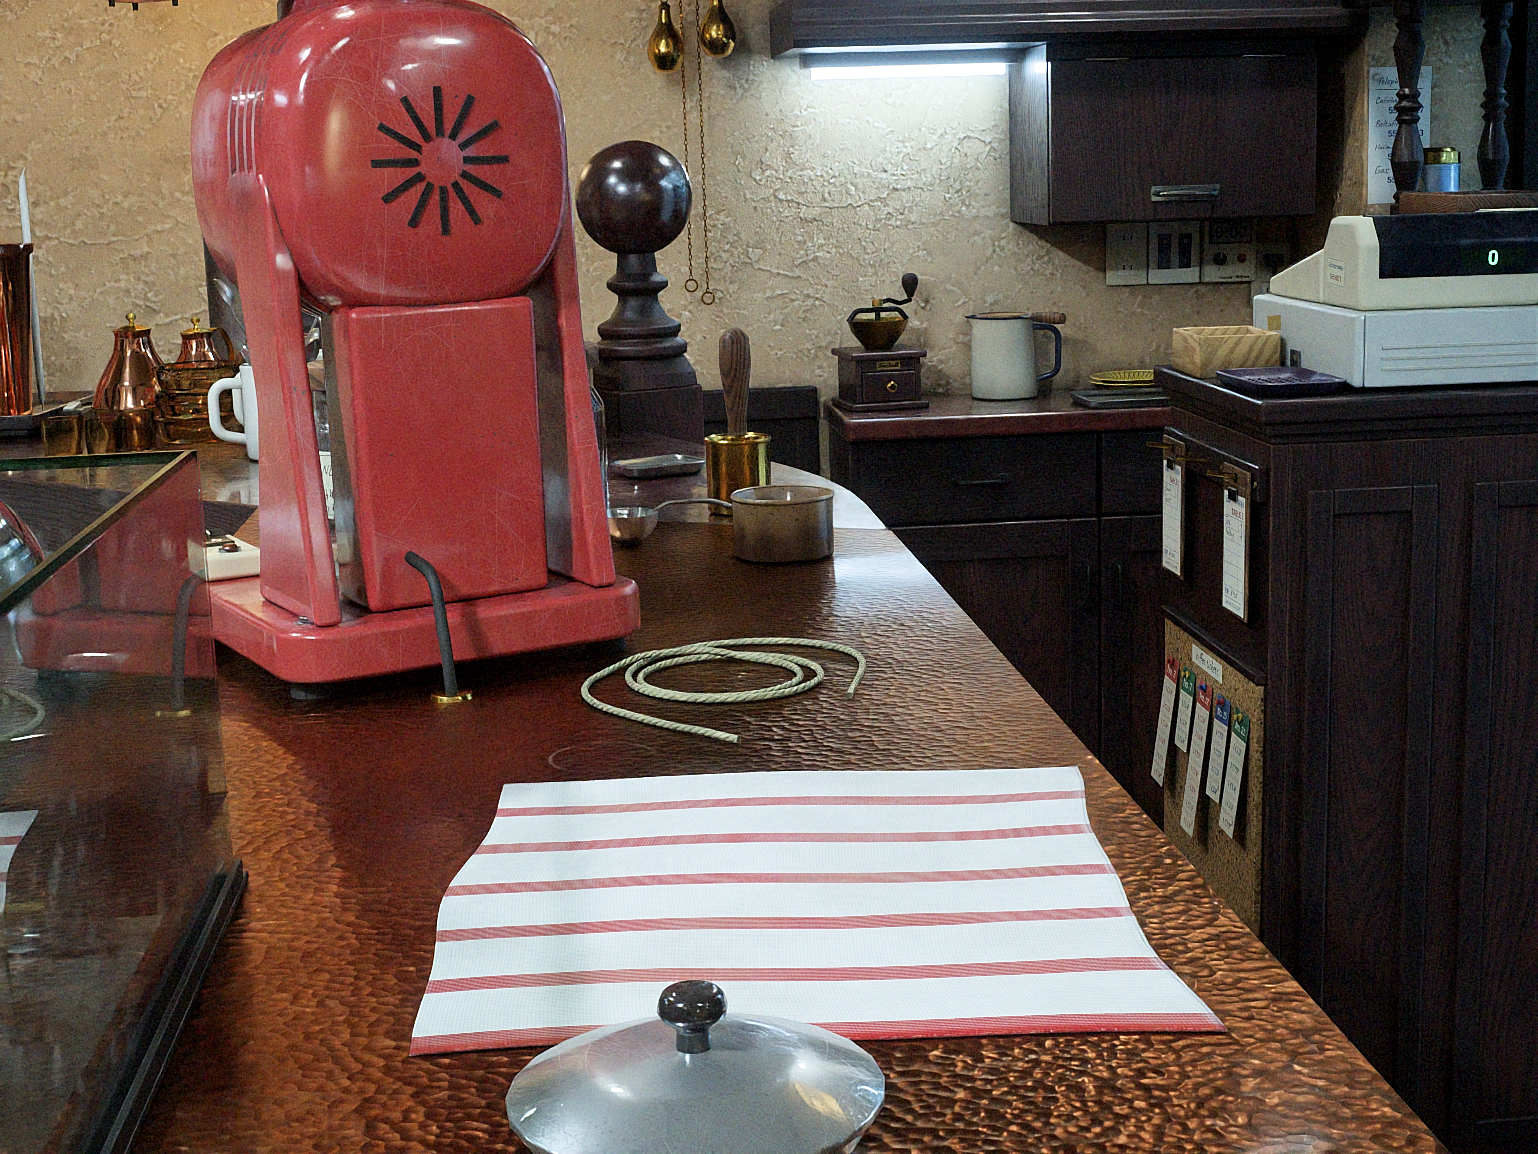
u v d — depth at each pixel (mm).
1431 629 2355
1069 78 3256
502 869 858
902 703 1102
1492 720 2392
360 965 763
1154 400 3364
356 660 1141
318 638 1132
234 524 1851
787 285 3580
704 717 1087
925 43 3191
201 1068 678
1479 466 2333
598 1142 587
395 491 1164
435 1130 630
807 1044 635
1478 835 2408
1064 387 3659
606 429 2260
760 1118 592
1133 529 3418
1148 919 783
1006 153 3573
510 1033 695
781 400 3596
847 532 1603
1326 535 2323
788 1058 622
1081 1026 686
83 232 3453
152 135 3435
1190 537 2630
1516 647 2378
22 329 2383
